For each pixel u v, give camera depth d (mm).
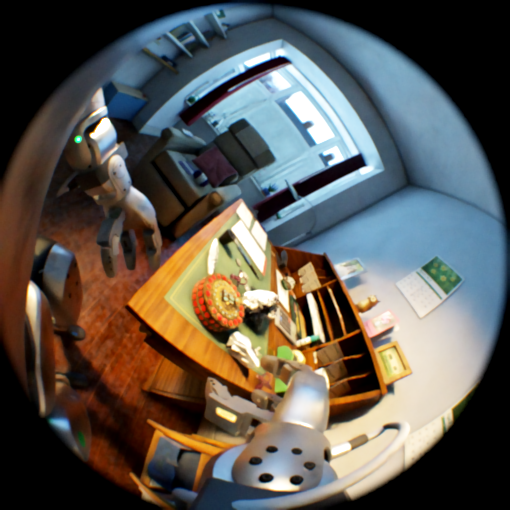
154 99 1105
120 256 815
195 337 230
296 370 144
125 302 733
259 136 1259
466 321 196
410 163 1005
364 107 924
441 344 273
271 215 2215
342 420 367
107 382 408
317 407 71
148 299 192
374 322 558
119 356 547
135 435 314
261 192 2205
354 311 559
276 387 321
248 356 251
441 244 551
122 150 130
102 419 248
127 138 1141
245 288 443
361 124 1087
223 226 514
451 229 506
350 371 512
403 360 330
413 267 670
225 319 259
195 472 224
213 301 257
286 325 537
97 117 59
